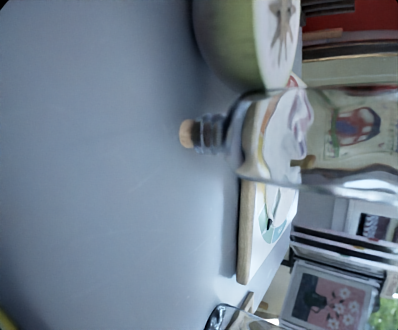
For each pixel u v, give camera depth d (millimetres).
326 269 1181
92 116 73
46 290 65
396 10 602
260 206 188
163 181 106
